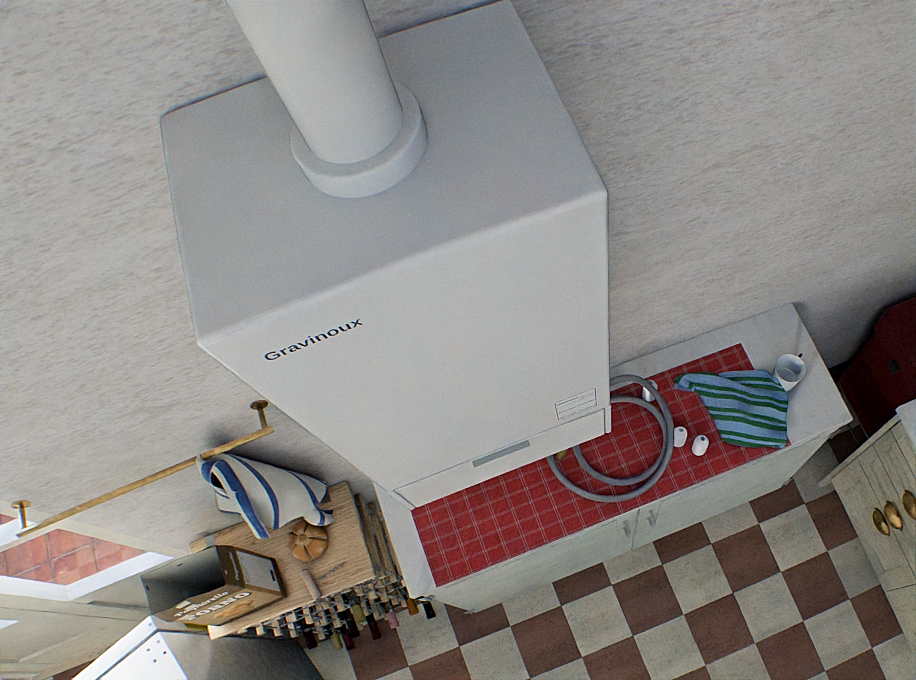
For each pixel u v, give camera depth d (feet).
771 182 4.133
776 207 4.447
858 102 3.662
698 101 3.190
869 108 3.754
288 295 1.886
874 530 7.492
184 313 3.043
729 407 5.721
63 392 3.127
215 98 2.092
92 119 1.987
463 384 2.804
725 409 5.731
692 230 4.320
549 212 1.995
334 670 7.830
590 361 3.115
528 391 3.144
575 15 2.453
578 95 2.859
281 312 1.883
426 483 3.719
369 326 2.136
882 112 3.839
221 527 5.553
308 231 1.948
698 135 3.439
